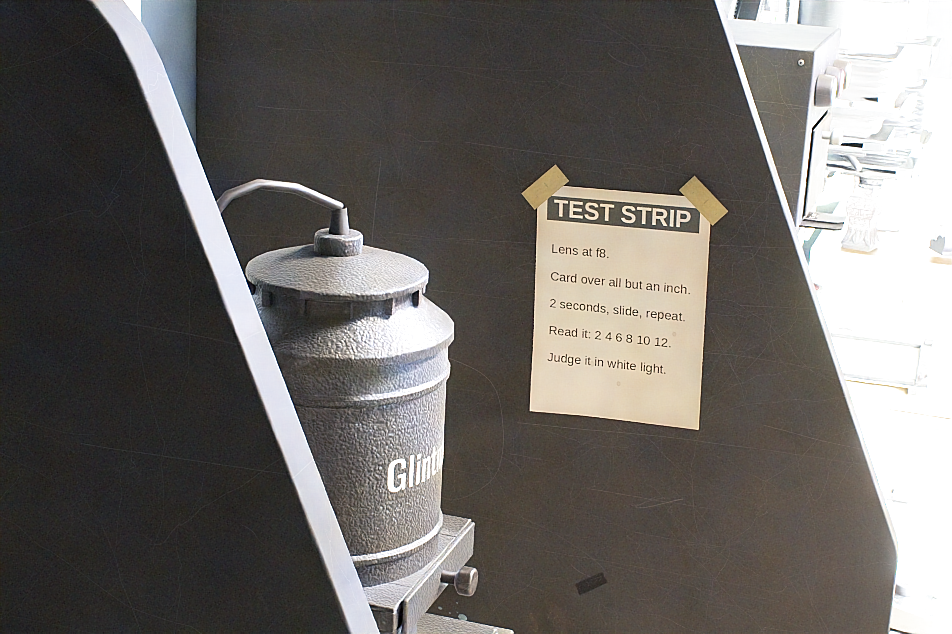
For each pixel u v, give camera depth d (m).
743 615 1.396
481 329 1.404
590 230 1.350
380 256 0.916
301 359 0.869
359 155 1.398
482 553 1.457
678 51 1.292
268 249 1.447
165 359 0.529
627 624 1.431
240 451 0.529
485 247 1.384
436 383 0.909
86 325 0.535
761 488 1.362
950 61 4.928
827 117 1.691
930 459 3.002
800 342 1.321
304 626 0.538
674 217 1.326
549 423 1.406
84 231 0.526
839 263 4.524
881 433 3.027
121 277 0.527
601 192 1.339
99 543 0.555
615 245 1.347
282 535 0.532
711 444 1.366
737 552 1.383
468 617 1.478
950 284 4.438
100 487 0.549
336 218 0.908
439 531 0.951
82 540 0.557
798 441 1.342
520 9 1.323
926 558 2.573
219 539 0.540
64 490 0.554
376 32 1.365
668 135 1.312
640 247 1.341
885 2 2.355
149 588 0.554
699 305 1.337
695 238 1.325
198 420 0.531
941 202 5.041
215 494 0.536
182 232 0.516
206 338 0.523
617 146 1.327
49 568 0.564
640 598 1.421
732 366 1.343
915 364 3.472
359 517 0.899
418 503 0.921
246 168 1.434
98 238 0.525
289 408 0.536
